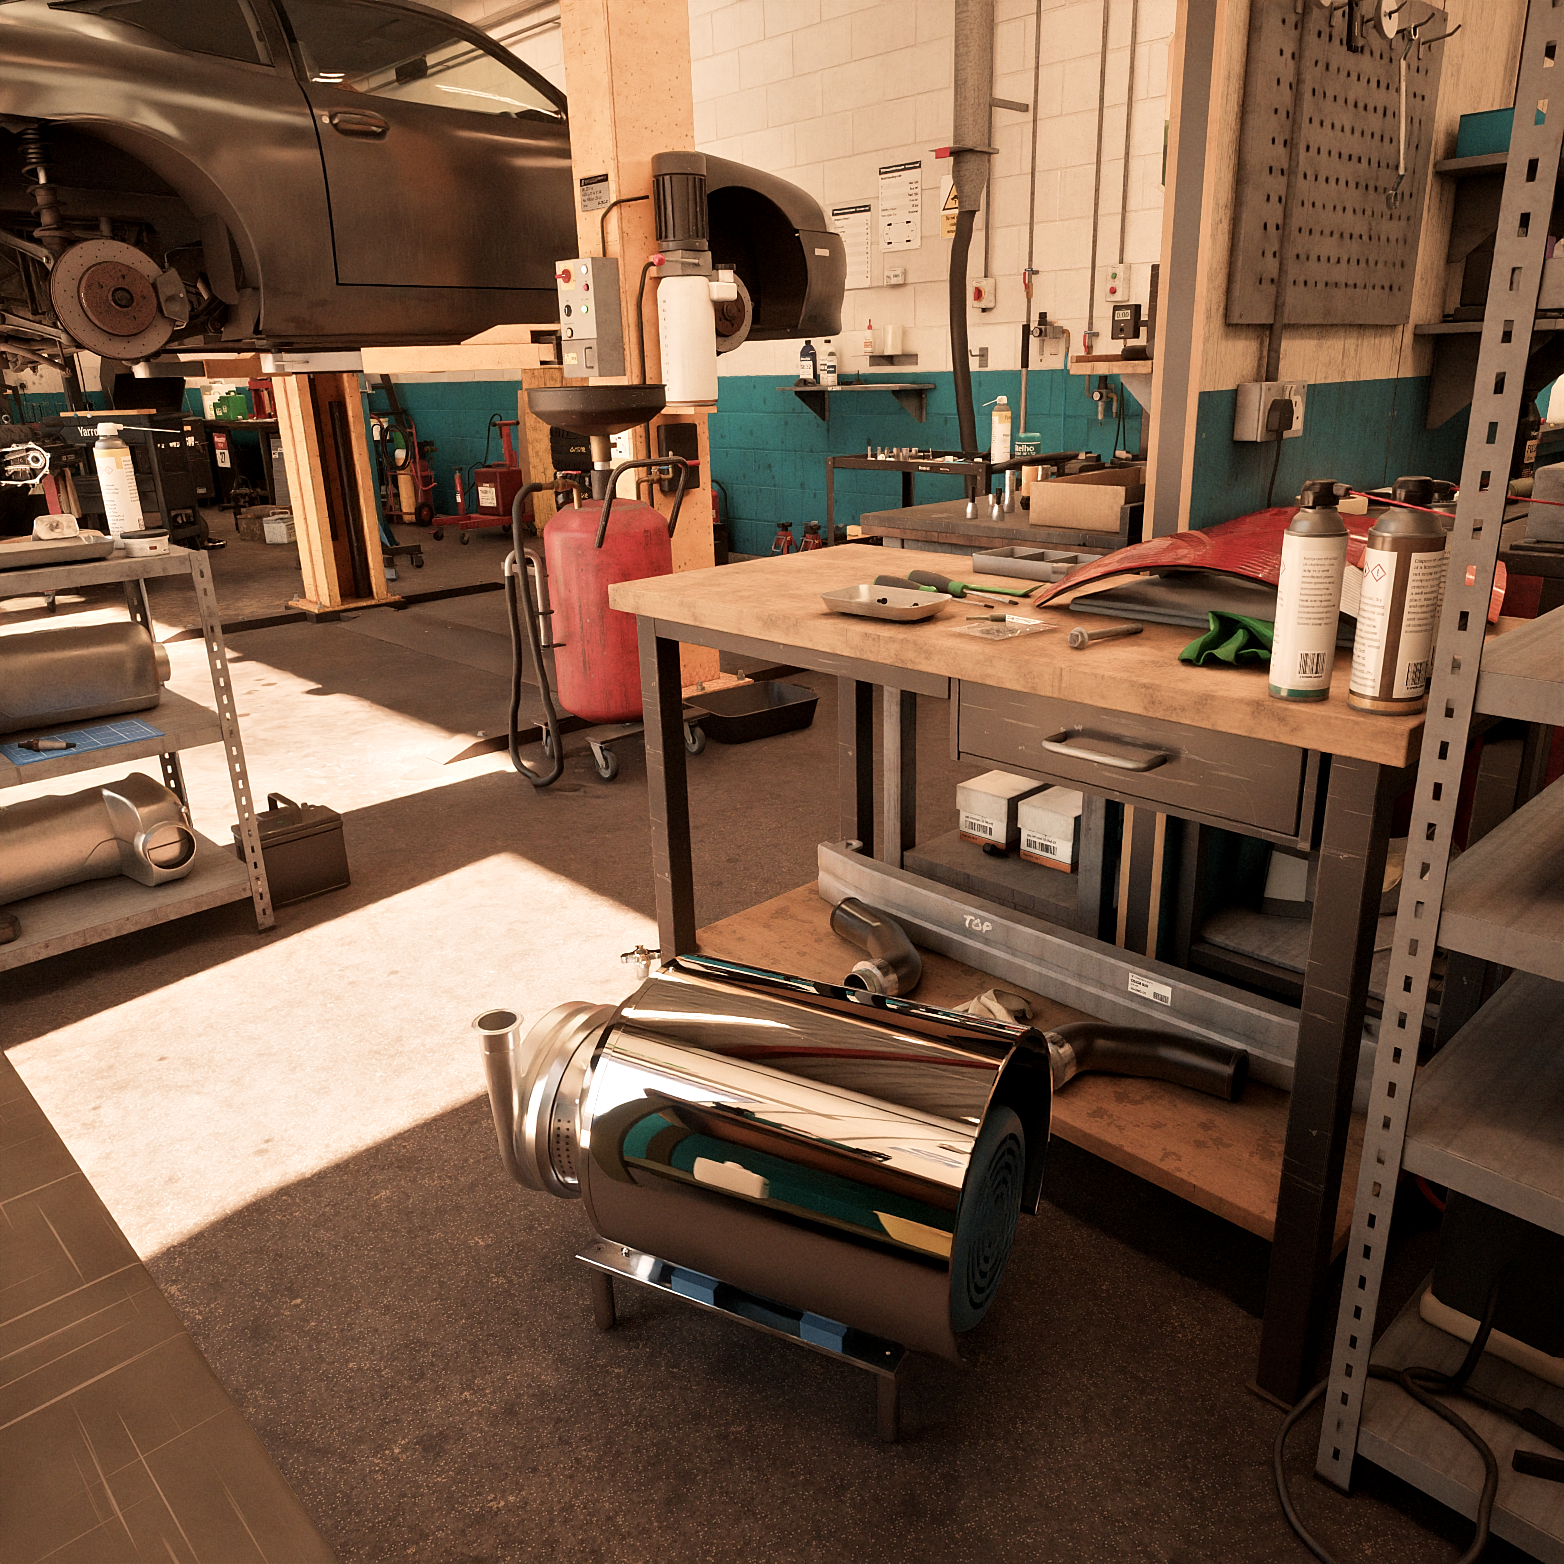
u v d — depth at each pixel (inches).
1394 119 79.58
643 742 159.21
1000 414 167.70
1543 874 45.43
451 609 253.33
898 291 260.42
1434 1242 66.28
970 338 250.11
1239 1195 58.47
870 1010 54.28
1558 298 36.03
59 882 103.22
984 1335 60.85
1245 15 66.35
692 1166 51.93
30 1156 18.27
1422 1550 49.34
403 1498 52.92
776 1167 50.24
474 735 157.48
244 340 170.63
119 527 99.52
